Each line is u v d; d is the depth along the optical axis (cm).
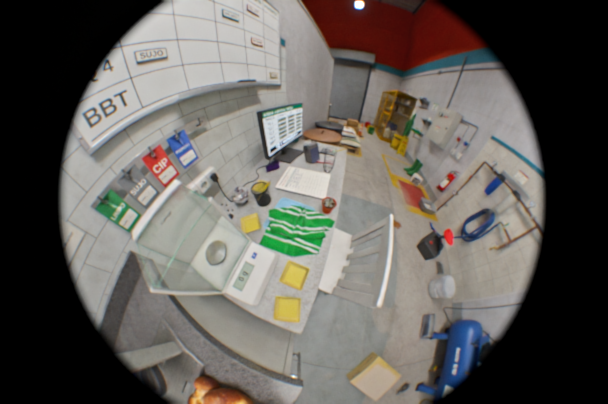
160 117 15.6
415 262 92.0
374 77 286.9
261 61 37.1
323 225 47.8
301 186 62.1
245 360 9.6
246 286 28.5
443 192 123.1
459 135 77.2
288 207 53.6
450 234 72.6
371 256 103.9
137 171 13.2
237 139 53.7
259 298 28.9
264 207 54.3
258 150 74.8
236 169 61.1
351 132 223.8
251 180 66.9
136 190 13.8
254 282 30.1
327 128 155.1
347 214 138.5
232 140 50.7
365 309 70.6
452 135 92.8
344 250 70.0
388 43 139.3
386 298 73.8
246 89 42.4
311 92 123.0
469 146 61.4
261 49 31.2
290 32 35.6
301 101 107.5
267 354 14.7
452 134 91.8
